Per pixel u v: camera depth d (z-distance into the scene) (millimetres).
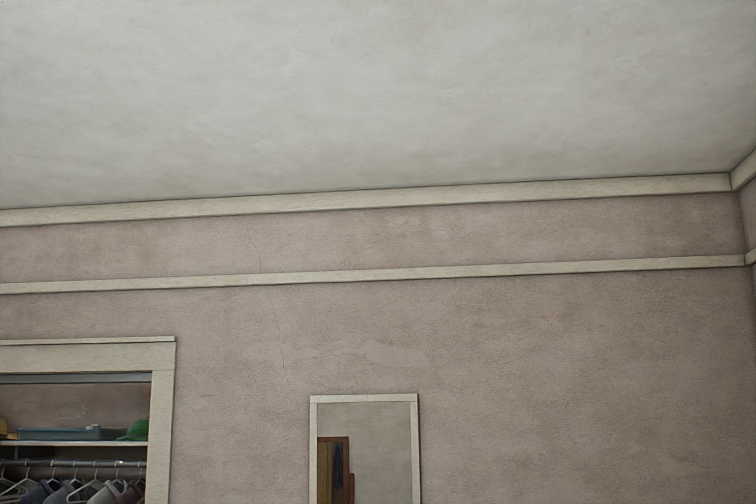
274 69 1738
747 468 2246
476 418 2386
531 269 2484
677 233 2481
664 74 1785
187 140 2155
